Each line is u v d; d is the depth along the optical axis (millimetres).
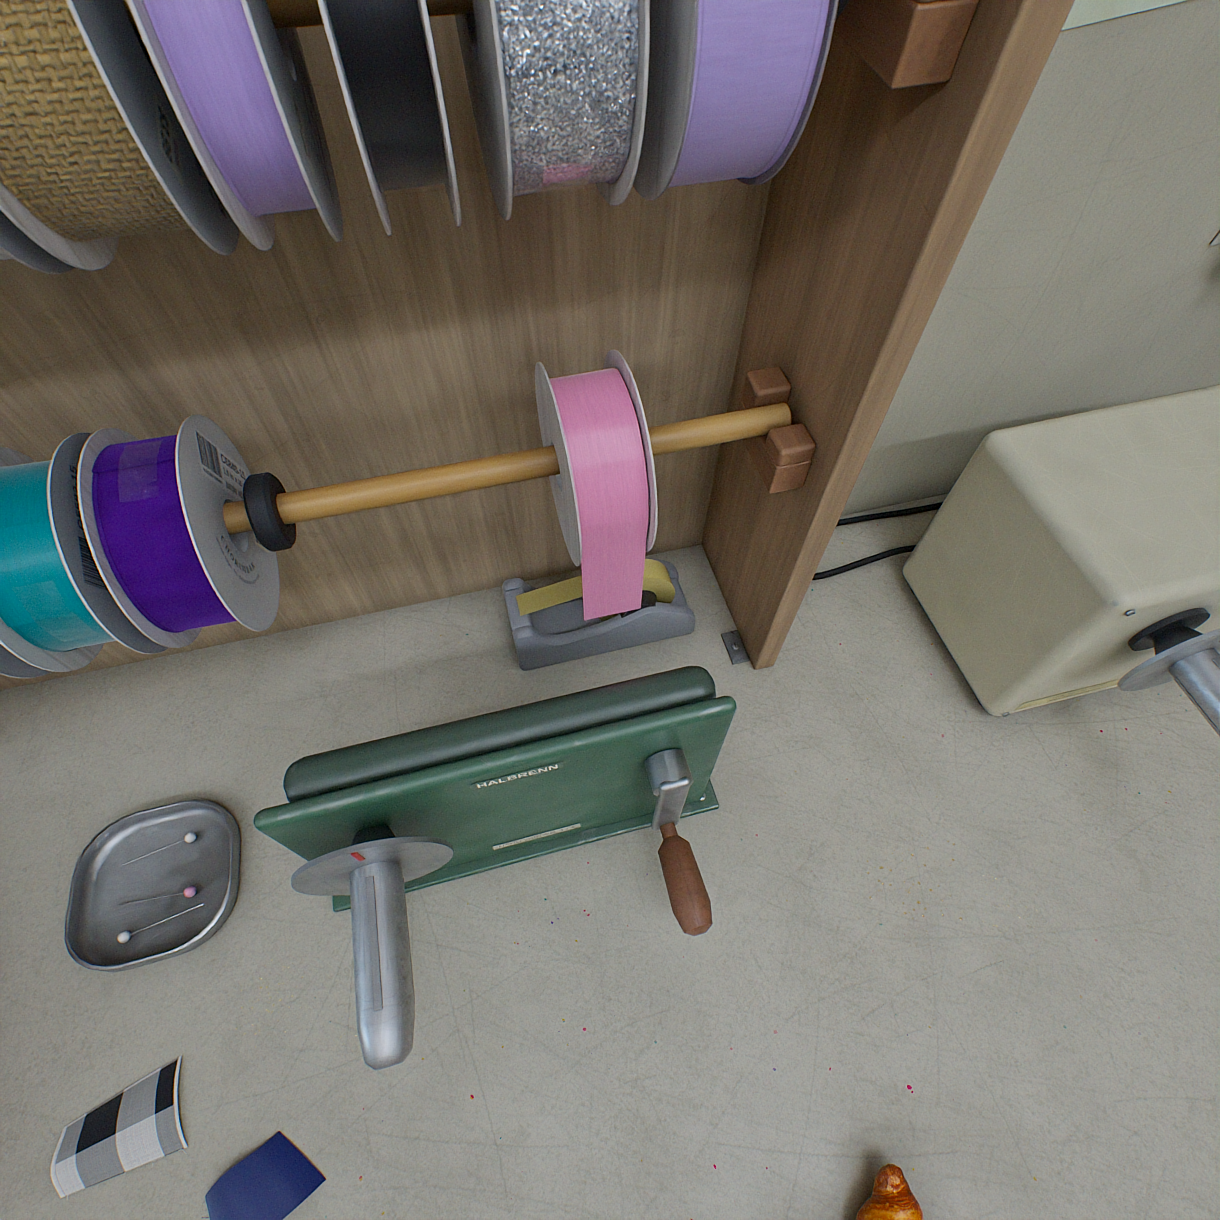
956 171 247
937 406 560
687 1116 414
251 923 468
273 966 455
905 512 655
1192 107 403
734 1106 417
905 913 473
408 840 344
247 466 438
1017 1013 444
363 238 344
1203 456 460
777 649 546
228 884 466
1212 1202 399
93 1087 422
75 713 547
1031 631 471
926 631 592
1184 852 498
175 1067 424
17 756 529
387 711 549
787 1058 430
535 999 445
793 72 204
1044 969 457
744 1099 419
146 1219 391
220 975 452
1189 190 450
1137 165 424
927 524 654
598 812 461
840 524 649
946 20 225
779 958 459
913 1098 420
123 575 315
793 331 383
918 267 276
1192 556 417
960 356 519
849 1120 414
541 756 355
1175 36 367
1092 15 347
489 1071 425
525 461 371
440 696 556
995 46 221
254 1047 432
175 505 314
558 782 391
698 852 494
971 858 493
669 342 442
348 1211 392
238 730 540
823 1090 422
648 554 631
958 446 613
